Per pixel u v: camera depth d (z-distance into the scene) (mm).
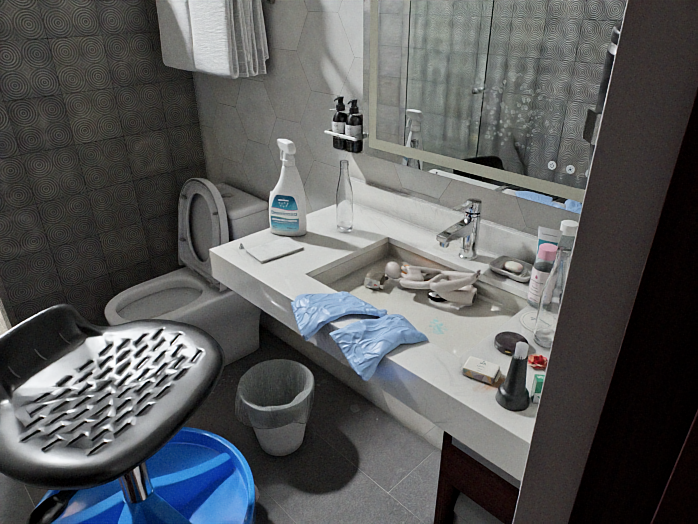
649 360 259
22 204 2030
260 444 1943
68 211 2159
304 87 1821
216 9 1734
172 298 2388
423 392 998
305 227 1558
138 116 2231
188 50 1943
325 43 1674
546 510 353
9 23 1812
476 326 1257
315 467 1887
